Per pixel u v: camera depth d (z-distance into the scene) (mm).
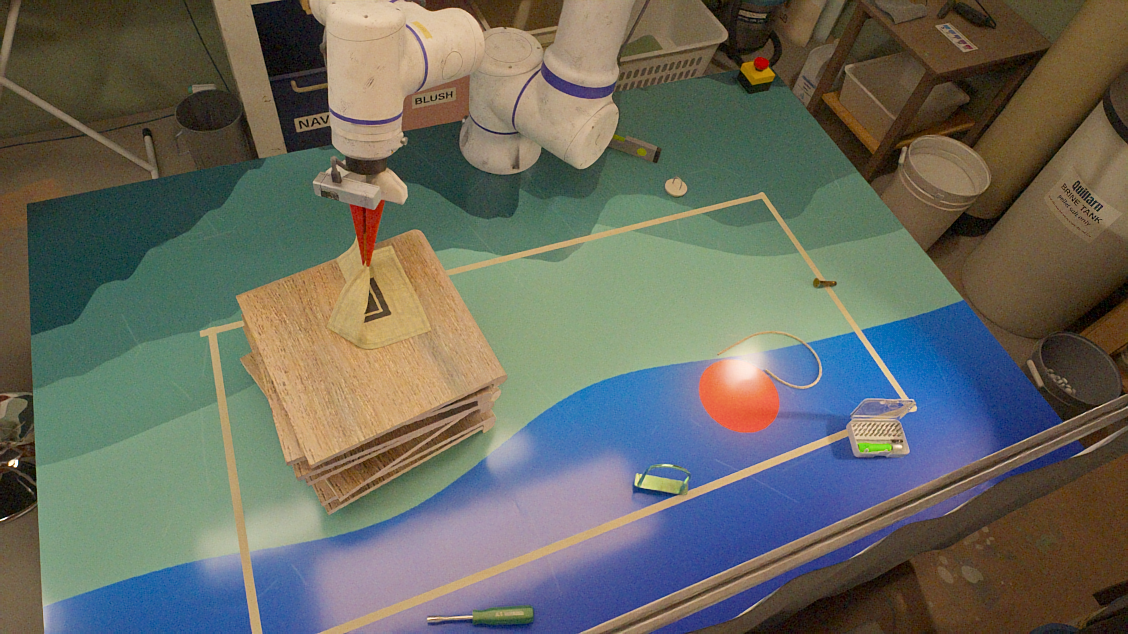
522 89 1541
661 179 1799
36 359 1346
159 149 2623
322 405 1114
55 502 1208
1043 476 800
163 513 1220
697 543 1298
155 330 1409
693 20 3111
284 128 2409
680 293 1608
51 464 1242
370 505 1269
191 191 1610
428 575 1215
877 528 690
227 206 1598
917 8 2533
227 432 1311
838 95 2903
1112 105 2042
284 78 2237
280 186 1647
